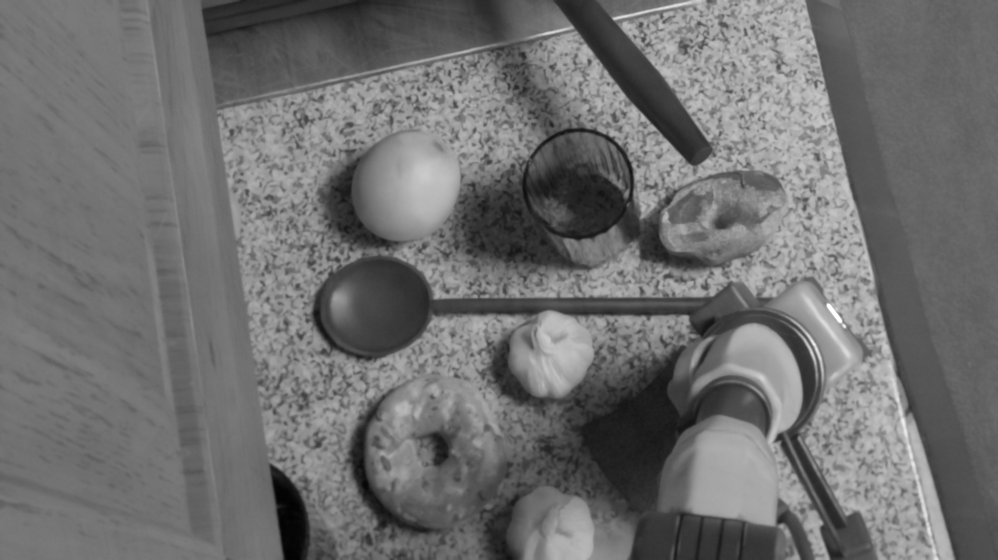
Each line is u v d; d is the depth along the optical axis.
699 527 0.876
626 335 1.345
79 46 0.664
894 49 2.316
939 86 2.301
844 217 1.358
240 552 0.733
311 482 1.331
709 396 1.026
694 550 0.864
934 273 2.242
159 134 0.750
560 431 1.330
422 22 1.409
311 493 1.329
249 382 0.810
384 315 1.356
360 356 1.352
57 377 0.576
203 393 0.727
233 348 0.794
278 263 1.373
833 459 1.314
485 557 1.310
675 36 1.401
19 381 0.547
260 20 1.403
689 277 1.353
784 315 1.140
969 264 2.242
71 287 0.600
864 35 2.323
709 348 1.076
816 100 1.382
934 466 2.185
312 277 1.369
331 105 1.402
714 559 0.861
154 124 0.750
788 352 1.085
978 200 2.262
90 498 0.600
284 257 1.374
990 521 2.165
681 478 0.918
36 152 0.593
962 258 2.245
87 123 0.654
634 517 1.312
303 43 1.410
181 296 0.733
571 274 1.359
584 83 1.395
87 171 0.643
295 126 1.399
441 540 1.315
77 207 0.623
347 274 1.359
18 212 0.565
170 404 0.712
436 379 1.324
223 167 0.847
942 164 2.276
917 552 1.295
